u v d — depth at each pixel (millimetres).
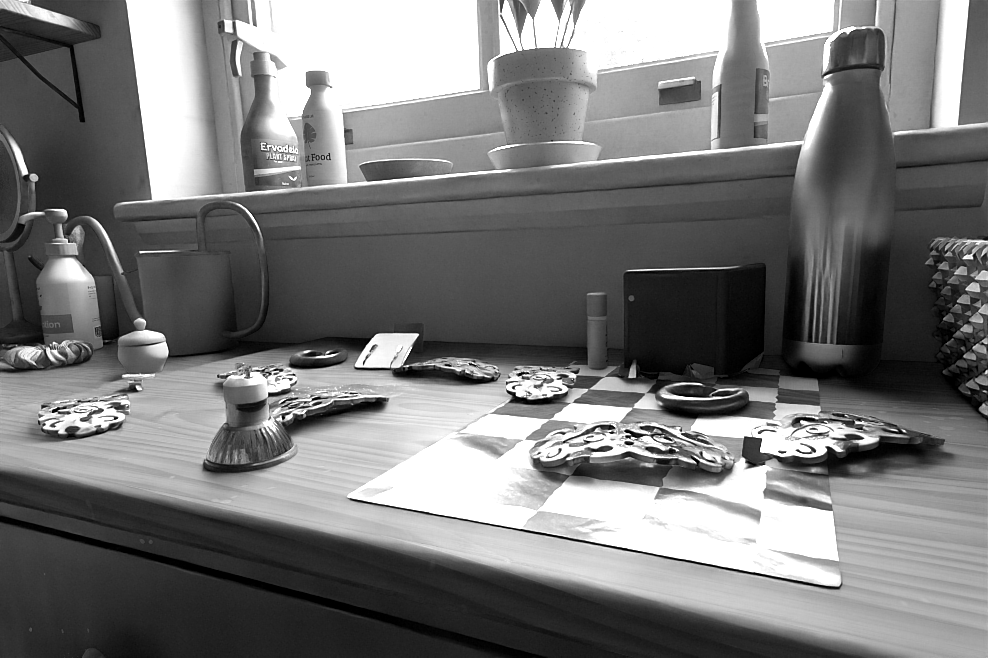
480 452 346
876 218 464
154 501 305
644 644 202
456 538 249
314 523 268
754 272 524
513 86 679
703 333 497
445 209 726
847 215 465
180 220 912
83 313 825
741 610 196
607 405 433
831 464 314
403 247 779
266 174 873
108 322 928
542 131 681
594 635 210
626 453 301
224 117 1044
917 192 535
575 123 691
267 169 873
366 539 254
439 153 883
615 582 214
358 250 809
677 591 207
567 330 702
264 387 349
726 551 230
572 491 289
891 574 214
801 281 490
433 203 729
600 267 675
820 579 210
